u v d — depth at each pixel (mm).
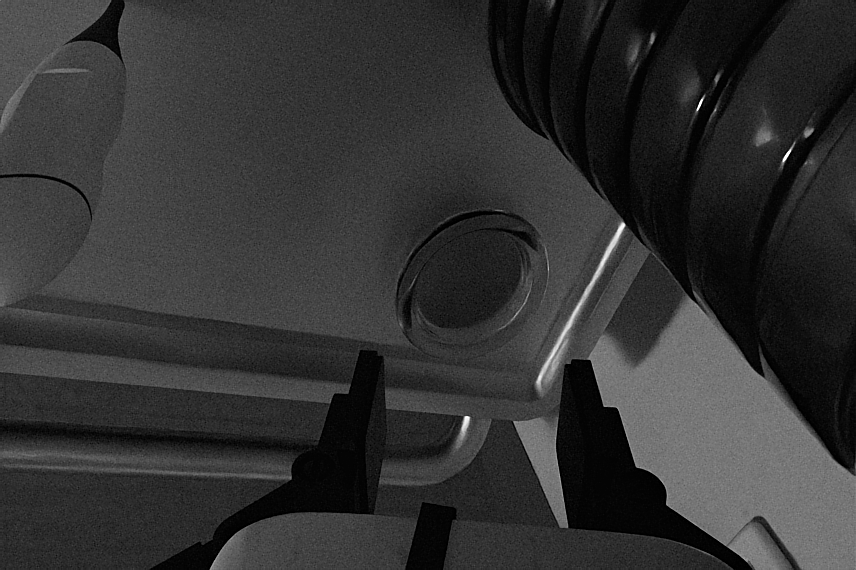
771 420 273
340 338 261
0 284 74
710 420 302
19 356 215
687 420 315
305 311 249
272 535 112
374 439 169
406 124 215
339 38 193
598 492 145
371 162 220
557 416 413
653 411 336
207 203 213
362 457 153
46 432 274
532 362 299
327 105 204
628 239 258
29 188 83
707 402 305
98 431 285
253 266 231
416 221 238
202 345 244
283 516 115
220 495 1697
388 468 336
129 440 287
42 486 1522
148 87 188
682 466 314
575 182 246
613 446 146
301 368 257
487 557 106
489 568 104
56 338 222
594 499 144
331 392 261
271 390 252
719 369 301
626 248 258
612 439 148
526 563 105
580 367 173
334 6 188
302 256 234
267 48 190
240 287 235
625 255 259
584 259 270
